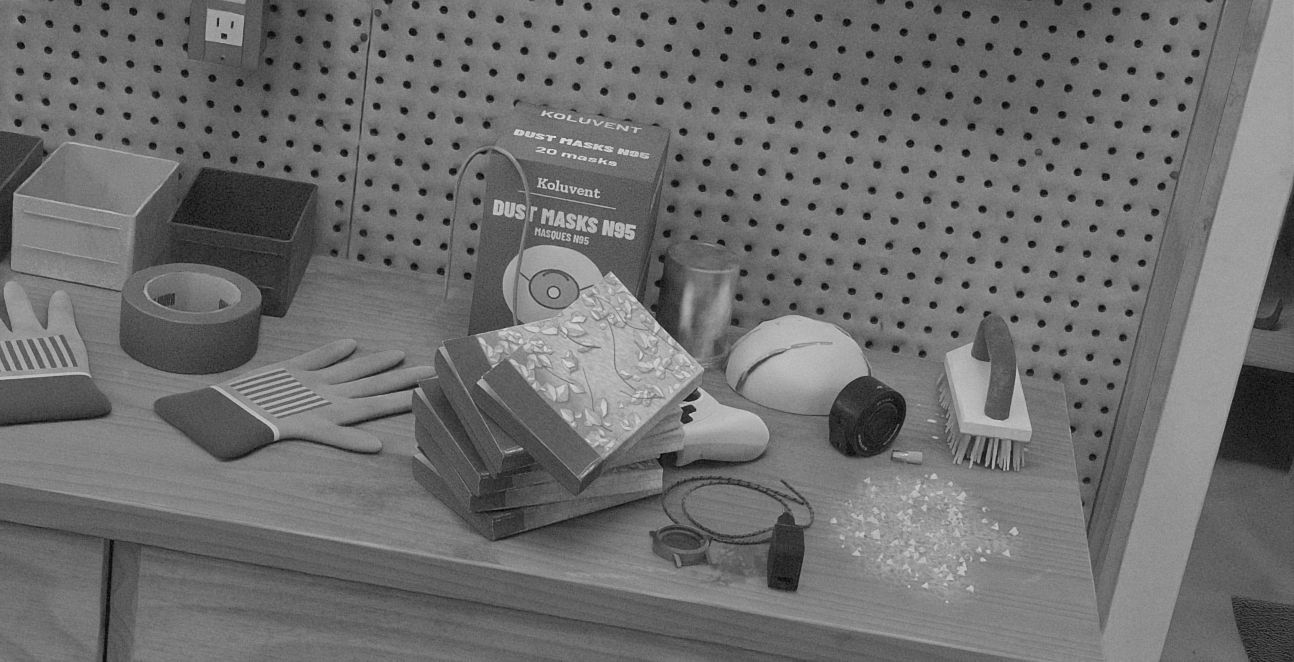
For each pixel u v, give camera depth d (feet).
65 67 7.239
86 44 7.203
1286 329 13.254
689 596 5.928
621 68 7.092
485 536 6.036
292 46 7.151
